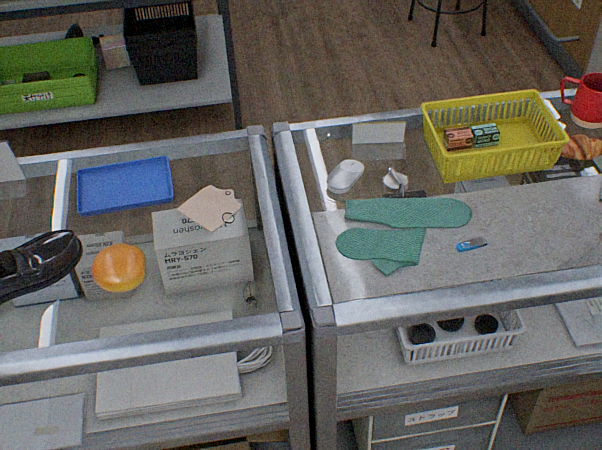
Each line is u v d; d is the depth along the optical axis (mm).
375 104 3281
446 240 1452
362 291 1369
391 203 1524
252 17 3844
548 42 3530
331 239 1464
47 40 3397
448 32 3677
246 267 1770
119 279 1346
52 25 3857
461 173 1553
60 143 3164
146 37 2941
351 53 3575
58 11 2648
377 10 3850
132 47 2964
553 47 3486
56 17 3914
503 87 3337
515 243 1440
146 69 3062
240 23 3806
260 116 3249
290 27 3762
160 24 3328
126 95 3072
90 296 1767
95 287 1747
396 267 1395
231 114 3266
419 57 3530
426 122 1619
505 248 1432
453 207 1510
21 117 2990
